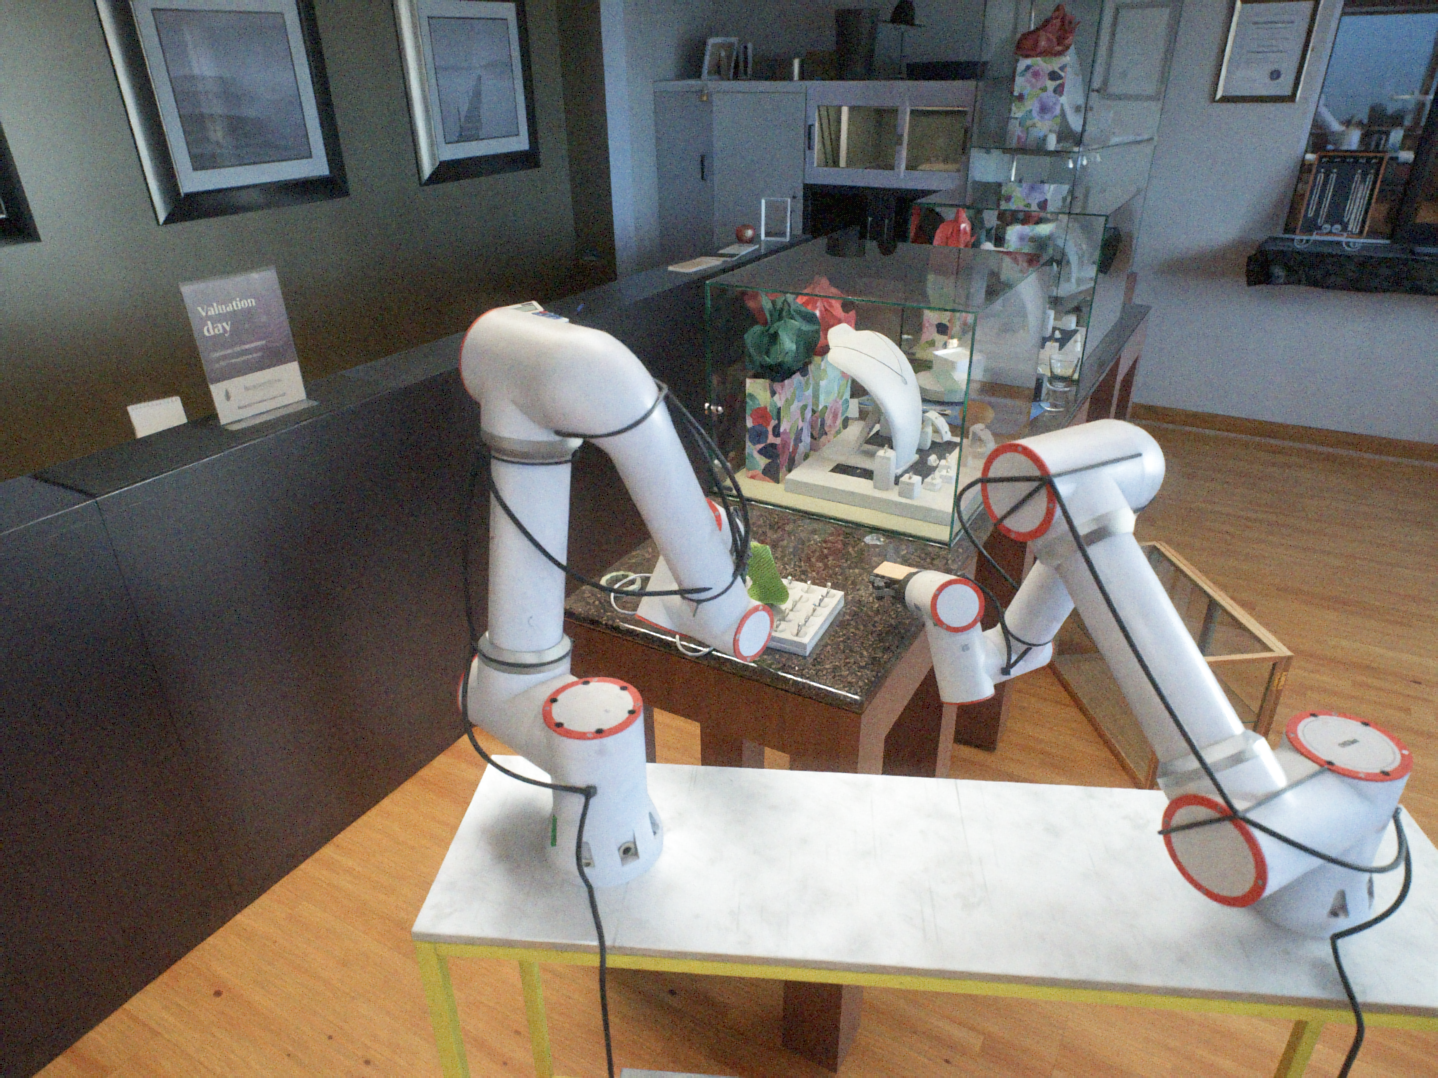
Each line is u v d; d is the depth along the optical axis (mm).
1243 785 967
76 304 3132
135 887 2030
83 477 1856
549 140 4864
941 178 4564
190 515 1946
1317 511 4126
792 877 1156
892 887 1140
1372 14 4045
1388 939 1069
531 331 1017
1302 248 4290
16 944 1842
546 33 4682
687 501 1070
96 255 3151
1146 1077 1892
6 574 1678
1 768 1744
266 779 2261
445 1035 1177
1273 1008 1020
